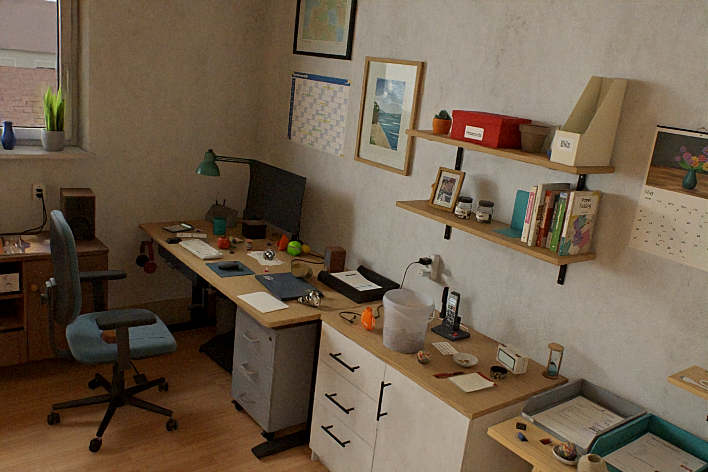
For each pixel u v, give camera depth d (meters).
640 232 2.160
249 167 4.249
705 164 1.977
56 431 2.944
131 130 3.707
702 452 2.004
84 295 3.344
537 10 2.426
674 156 2.051
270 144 4.095
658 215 2.107
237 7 3.891
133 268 3.949
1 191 3.379
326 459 2.813
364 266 3.323
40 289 3.204
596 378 2.340
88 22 3.411
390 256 3.224
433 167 2.933
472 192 2.754
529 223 2.323
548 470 1.872
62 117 3.514
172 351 2.951
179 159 3.935
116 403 3.025
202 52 3.836
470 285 2.804
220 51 3.903
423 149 2.977
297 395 3.057
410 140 3.013
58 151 3.515
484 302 2.746
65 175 3.553
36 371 3.435
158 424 3.089
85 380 3.403
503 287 2.656
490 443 2.218
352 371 2.528
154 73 3.696
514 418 2.123
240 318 3.145
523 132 2.344
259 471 2.830
